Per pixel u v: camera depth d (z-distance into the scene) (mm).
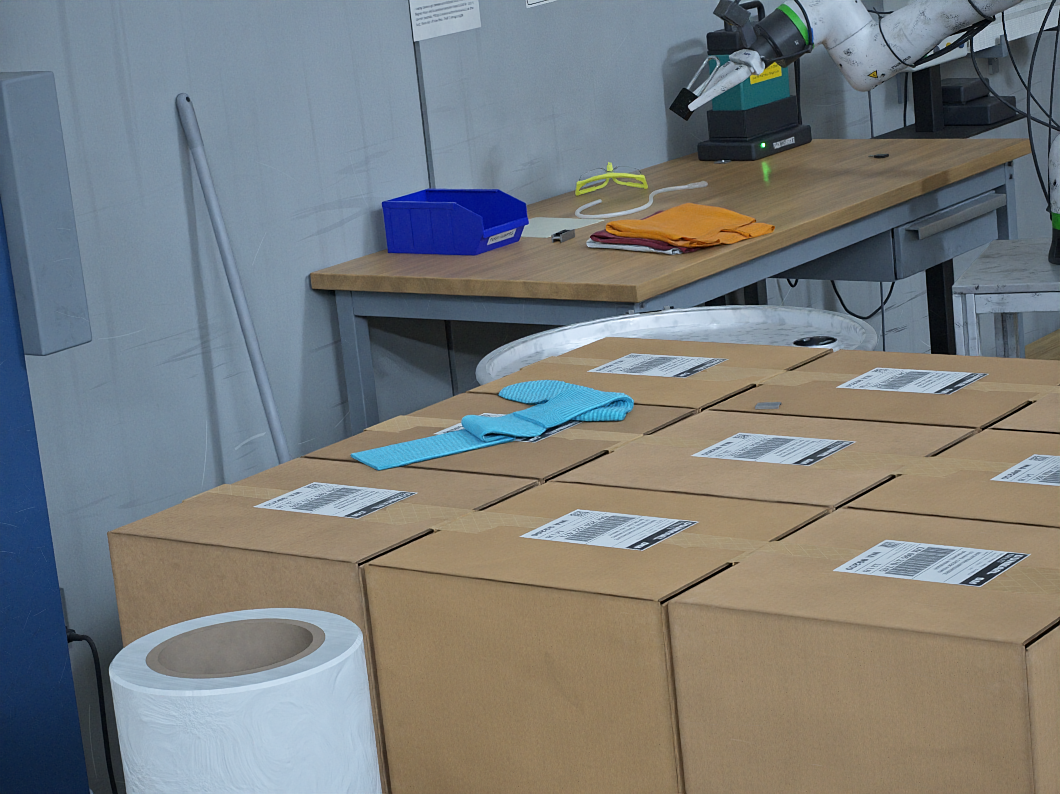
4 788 3833
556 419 3100
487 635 2558
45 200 3778
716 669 2403
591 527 2675
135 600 2857
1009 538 2496
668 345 3484
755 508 2684
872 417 2998
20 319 3804
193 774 1237
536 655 2526
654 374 3321
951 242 5452
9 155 3732
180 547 2794
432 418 3215
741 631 2375
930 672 2265
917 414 2989
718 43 5745
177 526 2848
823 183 5349
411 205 5008
